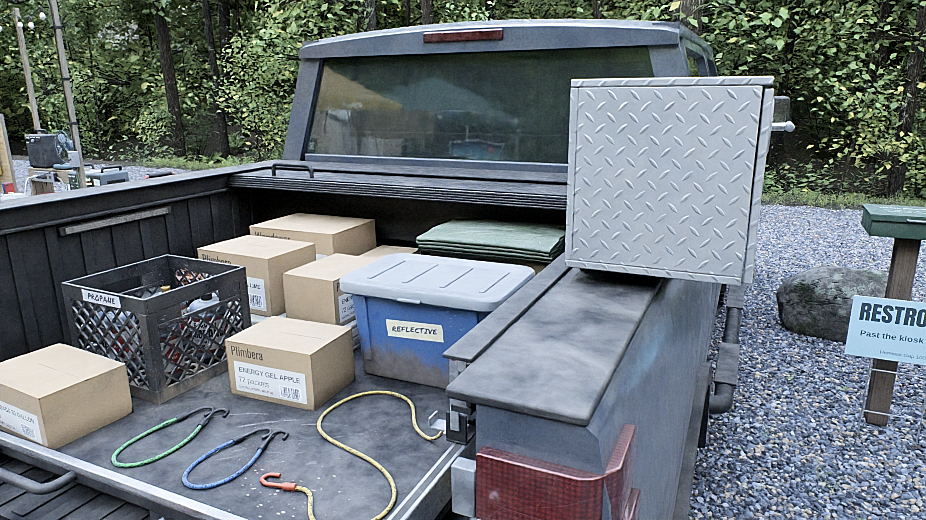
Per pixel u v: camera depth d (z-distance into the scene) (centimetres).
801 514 253.7
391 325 163.4
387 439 140.7
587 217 96.5
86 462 131.0
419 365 164.1
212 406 156.3
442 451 135.8
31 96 607.8
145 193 212.3
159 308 154.4
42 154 560.8
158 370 156.1
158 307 154.1
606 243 96.2
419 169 242.1
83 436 143.3
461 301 149.2
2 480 130.3
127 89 3079.6
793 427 318.2
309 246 204.0
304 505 118.5
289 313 189.4
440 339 158.4
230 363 160.4
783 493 266.4
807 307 428.3
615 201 94.1
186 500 118.5
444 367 160.9
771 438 307.5
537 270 181.4
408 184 213.3
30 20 524.3
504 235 188.1
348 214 247.0
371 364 170.9
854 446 299.5
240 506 118.4
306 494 121.8
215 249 199.1
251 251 195.9
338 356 161.5
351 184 220.7
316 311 183.9
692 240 90.7
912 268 295.4
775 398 346.6
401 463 131.6
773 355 404.7
